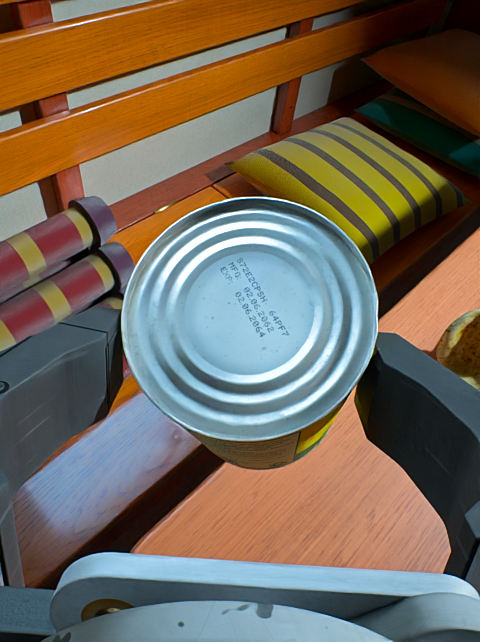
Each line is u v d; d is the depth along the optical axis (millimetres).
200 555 285
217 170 1044
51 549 558
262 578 51
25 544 558
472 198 1101
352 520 309
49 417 114
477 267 474
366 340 133
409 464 123
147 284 144
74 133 720
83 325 130
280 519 303
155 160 952
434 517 316
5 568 78
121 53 693
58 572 552
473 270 471
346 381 130
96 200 594
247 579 51
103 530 579
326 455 334
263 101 1083
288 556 291
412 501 321
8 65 589
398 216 892
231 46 907
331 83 1240
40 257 551
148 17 687
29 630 63
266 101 1091
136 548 284
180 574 51
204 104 882
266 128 1157
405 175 944
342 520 308
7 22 603
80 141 737
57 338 122
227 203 151
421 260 1061
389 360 128
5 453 99
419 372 123
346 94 1331
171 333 138
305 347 134
